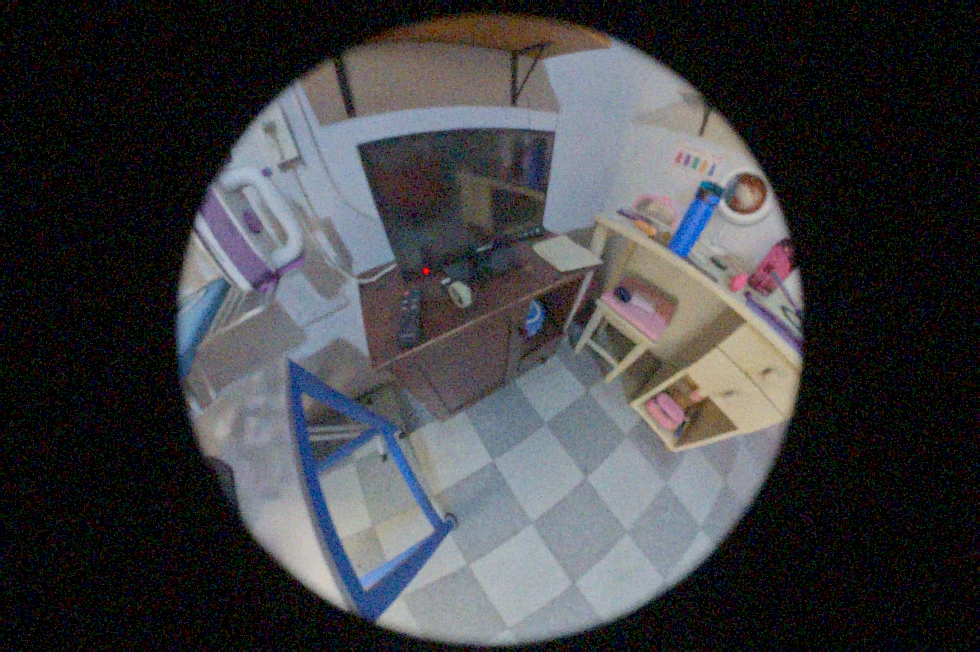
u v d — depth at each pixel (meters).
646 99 0.506
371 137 0.349
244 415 0.229
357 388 0.914
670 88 0.407
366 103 0.291
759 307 0.328
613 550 0.521
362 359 0.812
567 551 0.543
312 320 0.567
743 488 0.535
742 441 0.682
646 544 0.510
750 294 0.342
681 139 0.499
